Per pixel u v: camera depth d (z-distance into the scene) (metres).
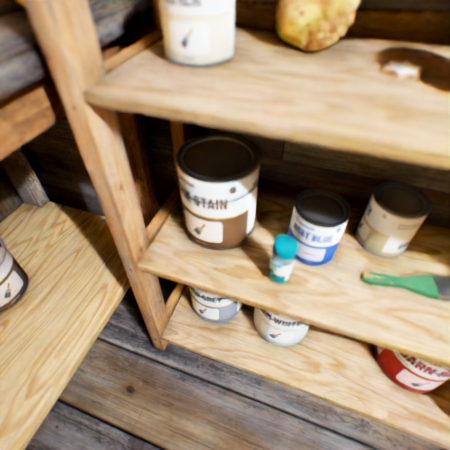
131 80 0.438
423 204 0.638
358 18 0.549
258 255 0.702
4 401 0.722
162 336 0.946
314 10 0.453
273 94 0.403
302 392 0.926
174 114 0.389
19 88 0.414
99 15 0.528
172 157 0.917
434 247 0.713
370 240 0.687
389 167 0.706
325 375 0.864
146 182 0.870
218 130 0.797
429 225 0.760
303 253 0.663
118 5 0.575
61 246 1.040
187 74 0.451
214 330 0.957
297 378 0.859
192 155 0.641
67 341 0.816
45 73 0.444
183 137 0.766
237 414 0.888
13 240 1.060
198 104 0.385
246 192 0.618
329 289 0.639
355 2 0.456
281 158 0.786
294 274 0.666
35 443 0.849
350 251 0.707
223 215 0.635
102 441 0.848
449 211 0.732
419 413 0.801
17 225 1.109
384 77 0.437
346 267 0.677
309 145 0.738
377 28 0.549
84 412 0.923
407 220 0.612
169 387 0.939
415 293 0.631
